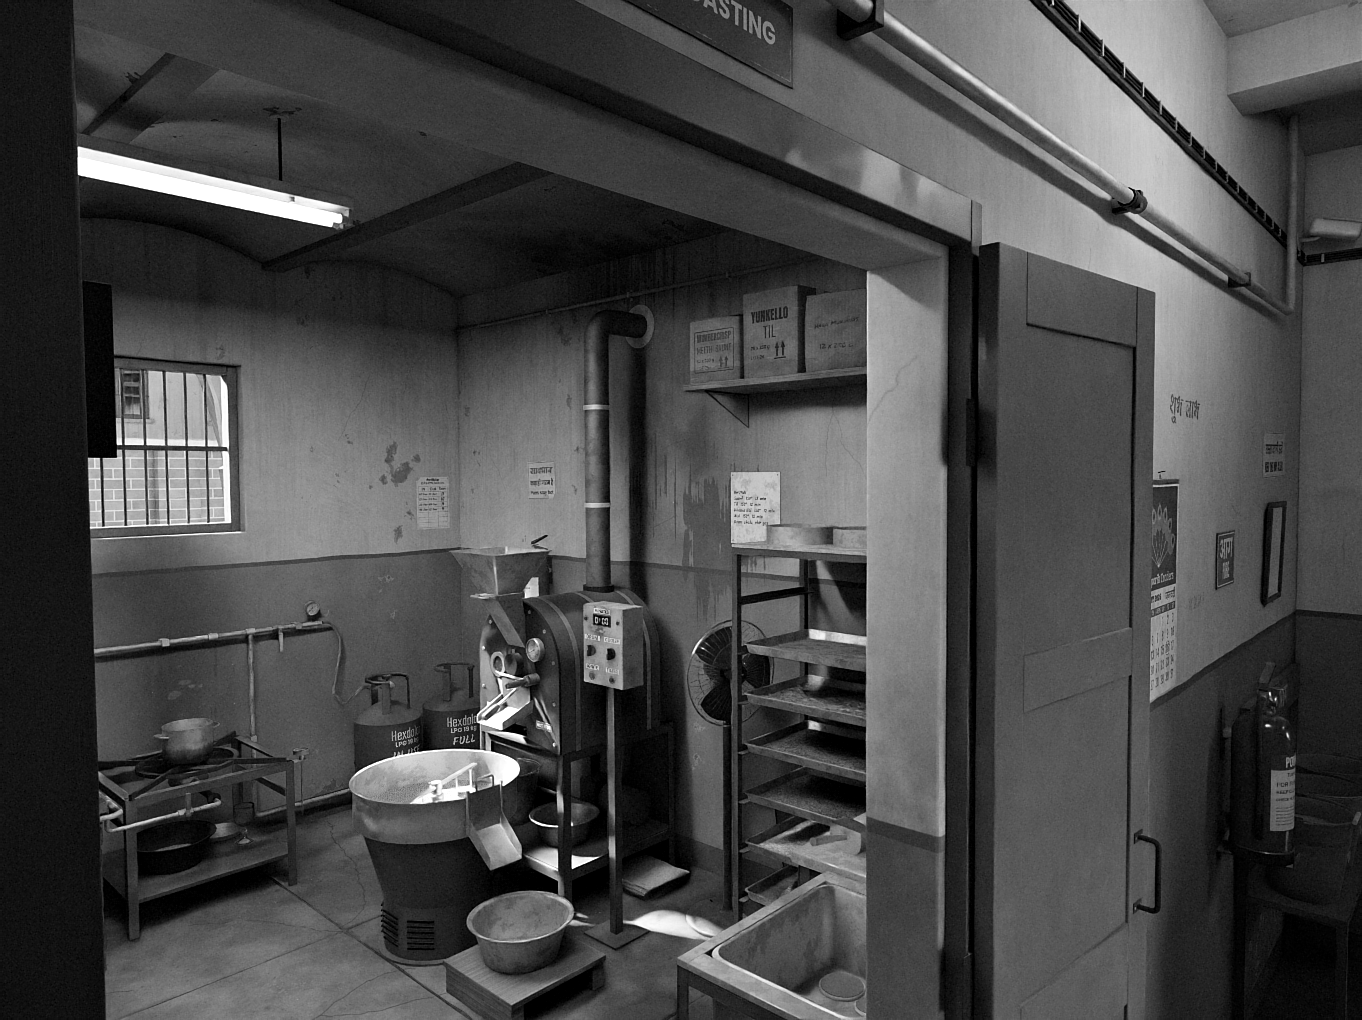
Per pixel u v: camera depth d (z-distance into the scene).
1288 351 3.086
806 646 3.326
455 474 5.184
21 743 0.411
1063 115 1.528
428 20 0.609
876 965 1.324
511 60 0.668
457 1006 2.981
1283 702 2.992
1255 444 2.723
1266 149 2.746
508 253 4.438
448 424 5.143
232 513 4.341
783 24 0.941
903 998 1.295
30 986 0.415
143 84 2.315
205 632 4.208
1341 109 2.826
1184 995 2.251
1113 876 1.477
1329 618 3.240
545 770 4.751
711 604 3.918
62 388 0.421
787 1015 1.565
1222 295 2.378
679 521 4.032
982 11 1.292
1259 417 2.758
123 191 3.472
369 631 4.814
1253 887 2.672
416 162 3.117
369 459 4.792
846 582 3.447
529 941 2.914
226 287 4.242
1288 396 3.107
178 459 7.028
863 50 1.061
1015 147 1.386
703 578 3.945
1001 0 1.338
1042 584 1.292
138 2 0.555
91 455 0.459
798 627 3.607
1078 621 1.370
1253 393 2.687
